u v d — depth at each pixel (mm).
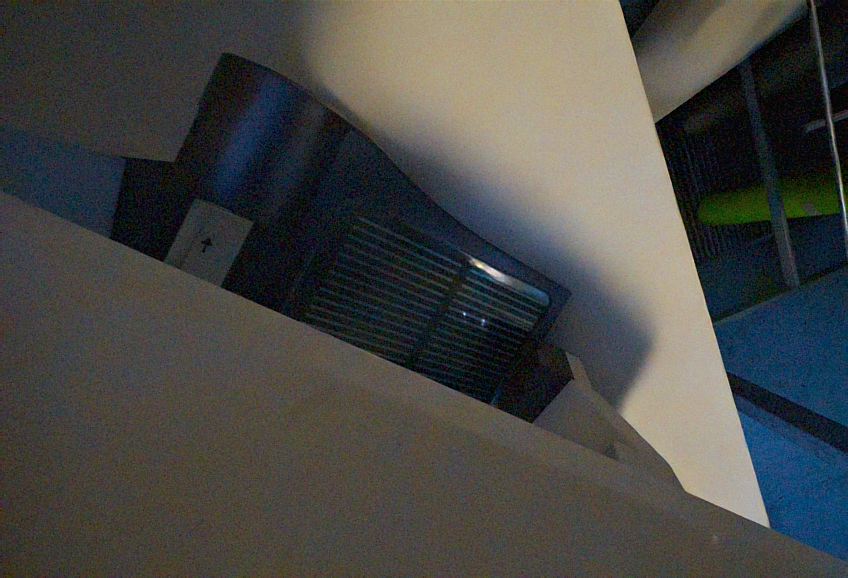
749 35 272
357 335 66
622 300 92
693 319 97
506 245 83
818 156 813
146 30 63
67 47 61
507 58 75
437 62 73
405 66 72
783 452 1336
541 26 75
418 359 73
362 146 55
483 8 72
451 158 77
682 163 874
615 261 89
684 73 336
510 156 79
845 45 496
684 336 98
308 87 69
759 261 1137
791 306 1199
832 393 1320
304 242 57
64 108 63
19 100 62
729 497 114
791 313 1205
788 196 643
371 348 68
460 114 75
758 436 1295
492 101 76
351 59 70
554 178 82
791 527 1433
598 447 58
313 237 57
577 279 88
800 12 247
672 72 341
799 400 1296
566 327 91
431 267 67
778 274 1162
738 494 115
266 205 51
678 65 329
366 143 56
